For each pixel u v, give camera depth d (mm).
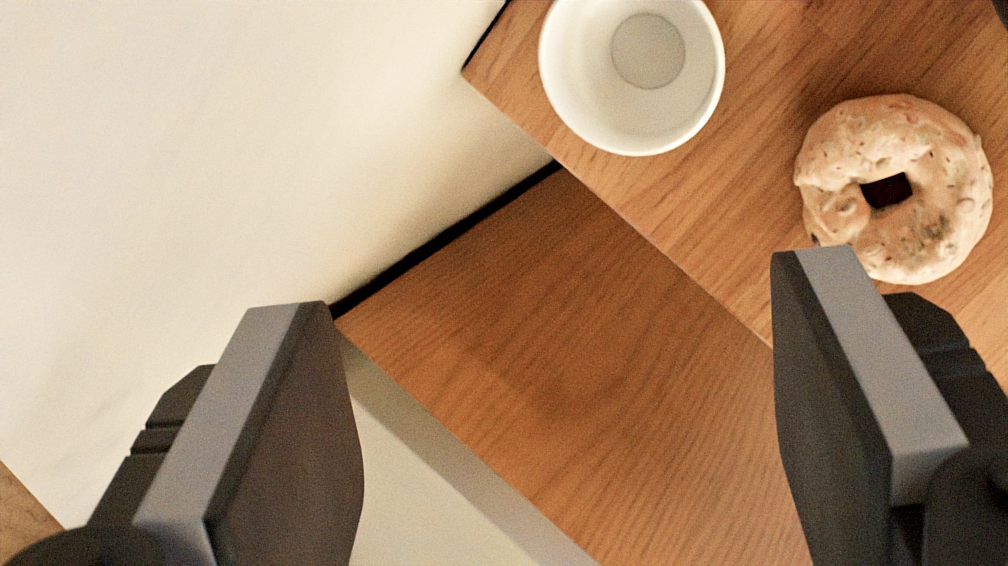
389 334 770
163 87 345
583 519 746
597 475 787
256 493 79
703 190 570
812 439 89
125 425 571
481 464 729
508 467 742
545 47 541
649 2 538
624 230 1067
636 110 557
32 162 309
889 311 86
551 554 705
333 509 99
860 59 516
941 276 534
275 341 95
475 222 999
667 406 897
